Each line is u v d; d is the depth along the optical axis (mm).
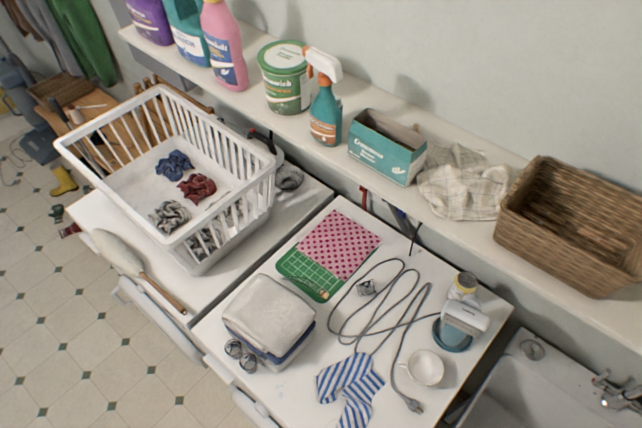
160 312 1565
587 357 1303
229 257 1401
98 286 2458
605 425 1211
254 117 1105
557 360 1303
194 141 1569
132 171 1578
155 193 1561
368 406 1107
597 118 826
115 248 1349
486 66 907
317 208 1527
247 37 1303
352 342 1220
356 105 1109
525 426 1484
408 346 1215
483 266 1353
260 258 1405
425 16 928
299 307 1138
